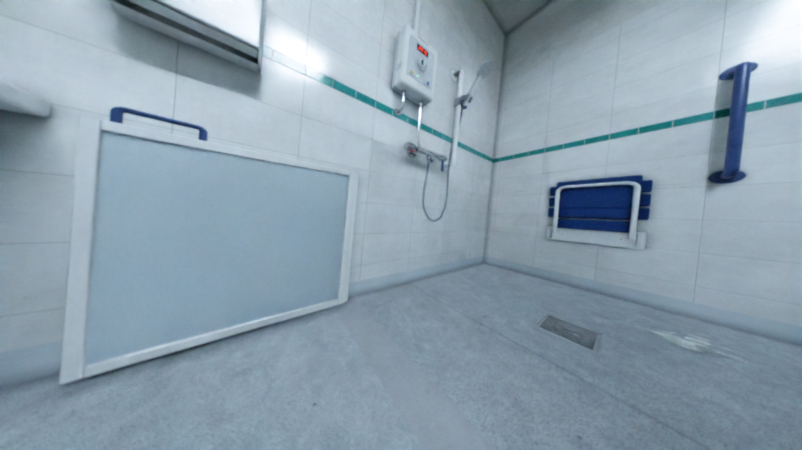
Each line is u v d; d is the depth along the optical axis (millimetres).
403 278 1004
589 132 1087
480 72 980
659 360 523
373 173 846
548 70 1274
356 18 750
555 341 582
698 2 828
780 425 363
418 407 364
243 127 558
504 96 1510
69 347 363
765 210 687
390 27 851
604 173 1026
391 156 902
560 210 1148
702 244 782
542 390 411
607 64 1046
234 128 546
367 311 701
